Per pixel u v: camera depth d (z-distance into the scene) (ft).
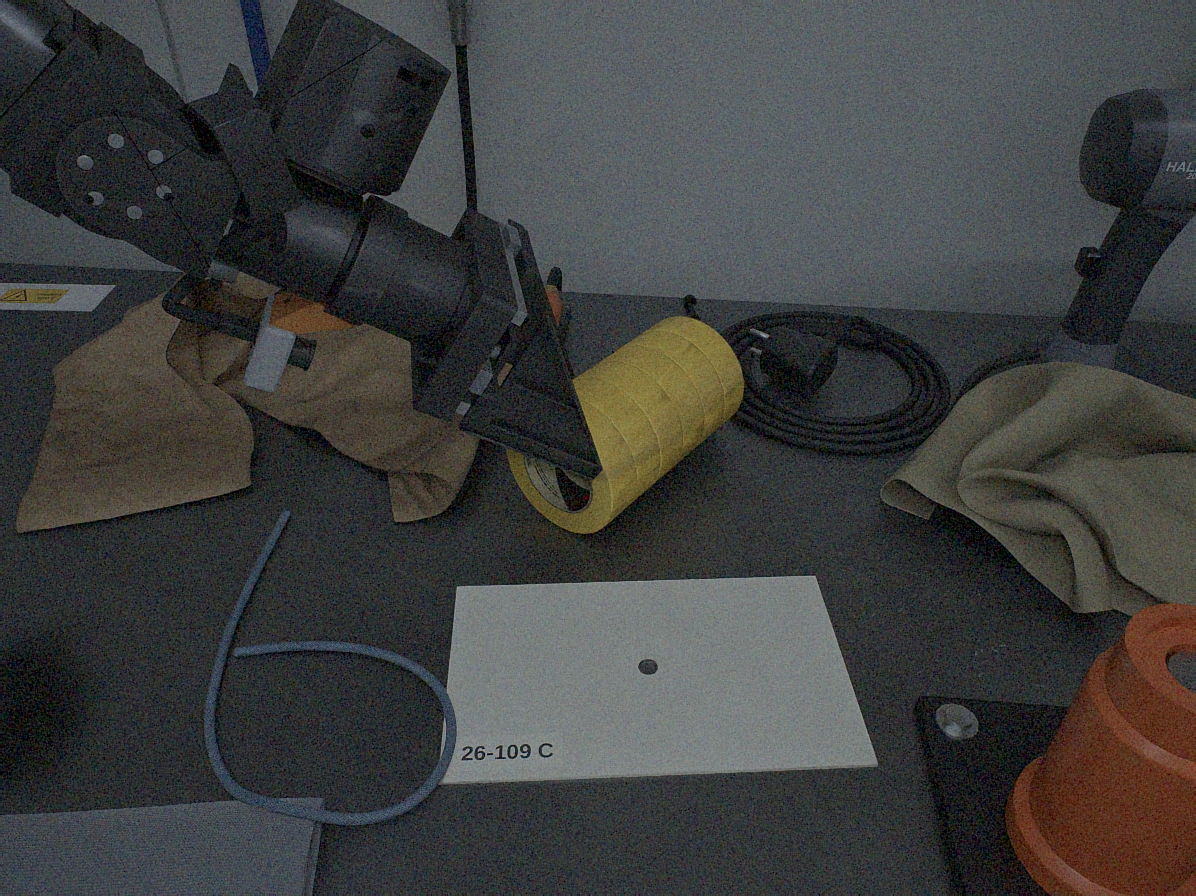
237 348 2.123
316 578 1.670
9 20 1.037
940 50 2.250
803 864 1.251
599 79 2.361
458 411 1.463
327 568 1.691
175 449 1.950
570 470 1.590
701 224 2.575
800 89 2.333
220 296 2.118
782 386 2.195
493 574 1.684
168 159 1.157
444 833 1.281
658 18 2.261
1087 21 2.183
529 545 1.746
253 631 1.568
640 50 2.309
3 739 1.389
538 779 1.346
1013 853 1.233
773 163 2.453
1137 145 1.834
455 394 1.442
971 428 1.957
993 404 1.983
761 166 2.461
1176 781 1.004
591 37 2.301
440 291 1.420
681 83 2.349
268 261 1.333
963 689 1.489
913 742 1.408
